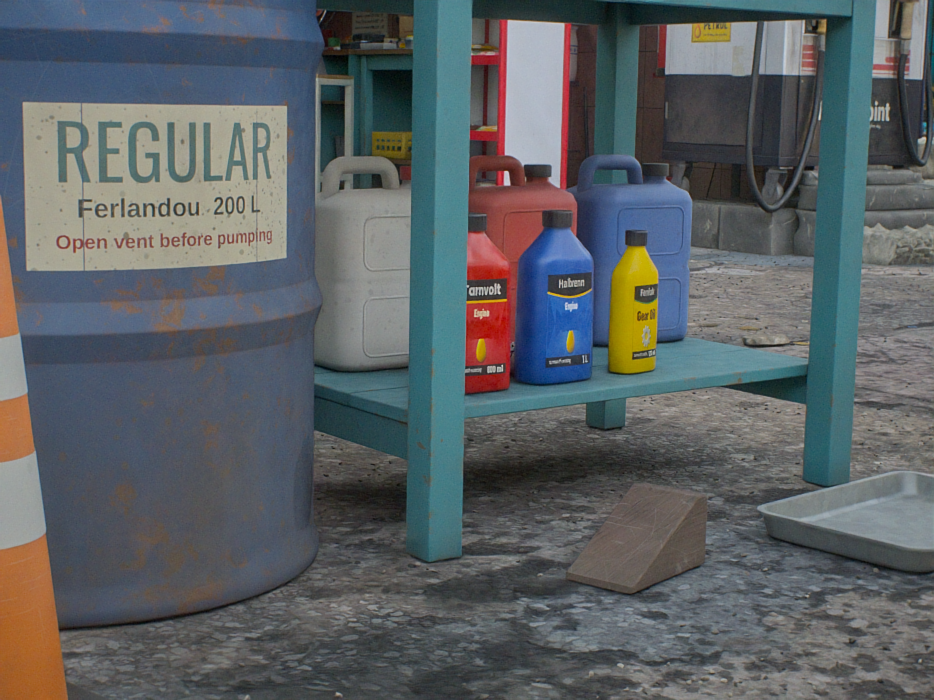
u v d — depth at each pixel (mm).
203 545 1689
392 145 8134
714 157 5993
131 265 1602
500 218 2277
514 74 6038
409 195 2187
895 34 6120
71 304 1587
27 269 1574
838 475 2319
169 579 1670
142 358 1620
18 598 1235
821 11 2171
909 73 6115
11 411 1230
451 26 1811
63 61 1550
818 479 2320
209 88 1624
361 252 2140
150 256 1609
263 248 1706
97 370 1604
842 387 2298
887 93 6044
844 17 2219
